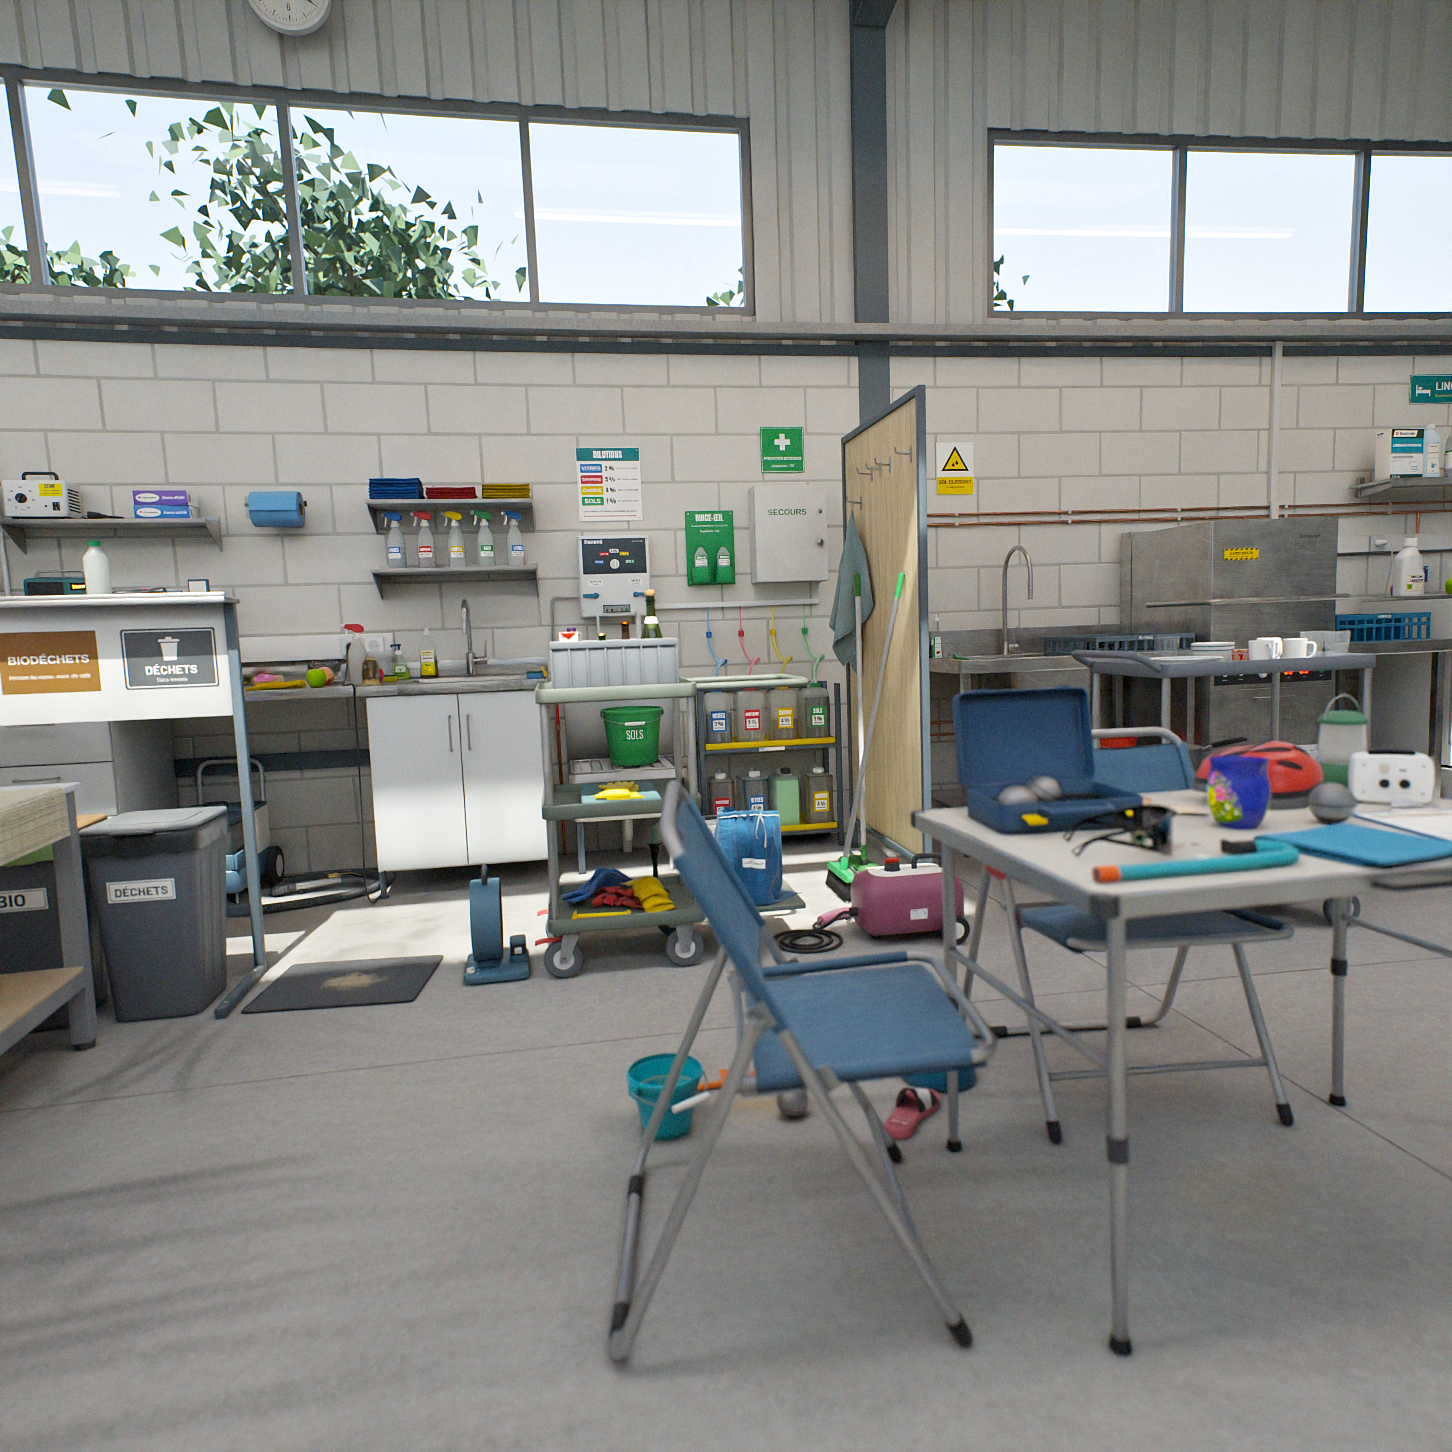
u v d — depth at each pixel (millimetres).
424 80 4494
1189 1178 1918
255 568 4511
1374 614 4777
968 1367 1459
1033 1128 2115
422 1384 1467
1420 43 5326
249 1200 1963
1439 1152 1995
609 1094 2332
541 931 3620
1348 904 3359
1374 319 5417
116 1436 1408
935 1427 1356
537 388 4650
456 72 4513
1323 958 3082
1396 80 5306
